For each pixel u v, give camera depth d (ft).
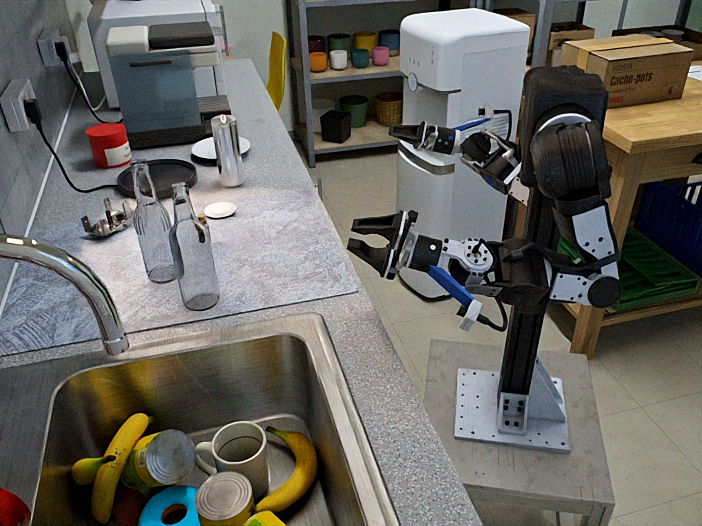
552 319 8.006
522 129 3.487
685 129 5.820
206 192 4.581
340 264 3.736
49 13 5.997
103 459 2.694
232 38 11.687
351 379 2.921
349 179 11.559
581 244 3.057
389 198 10.898
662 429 6.454
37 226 4.175
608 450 6.232
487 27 6.546
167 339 3.157
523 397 4.404
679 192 9.361
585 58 6.282
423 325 7.925
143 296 3.478
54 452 2.690
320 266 3.720
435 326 7.906
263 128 5.665
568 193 3.038
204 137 5.360
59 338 3.178
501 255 3.160
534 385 4.357
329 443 2.826
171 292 3.508
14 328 3.249
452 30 6.421
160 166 4.853
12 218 3.846
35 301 3.447
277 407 3.448
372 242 9.652
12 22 4.617
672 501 5.733
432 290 8.185
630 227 8.813
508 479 4.131
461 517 2.305
